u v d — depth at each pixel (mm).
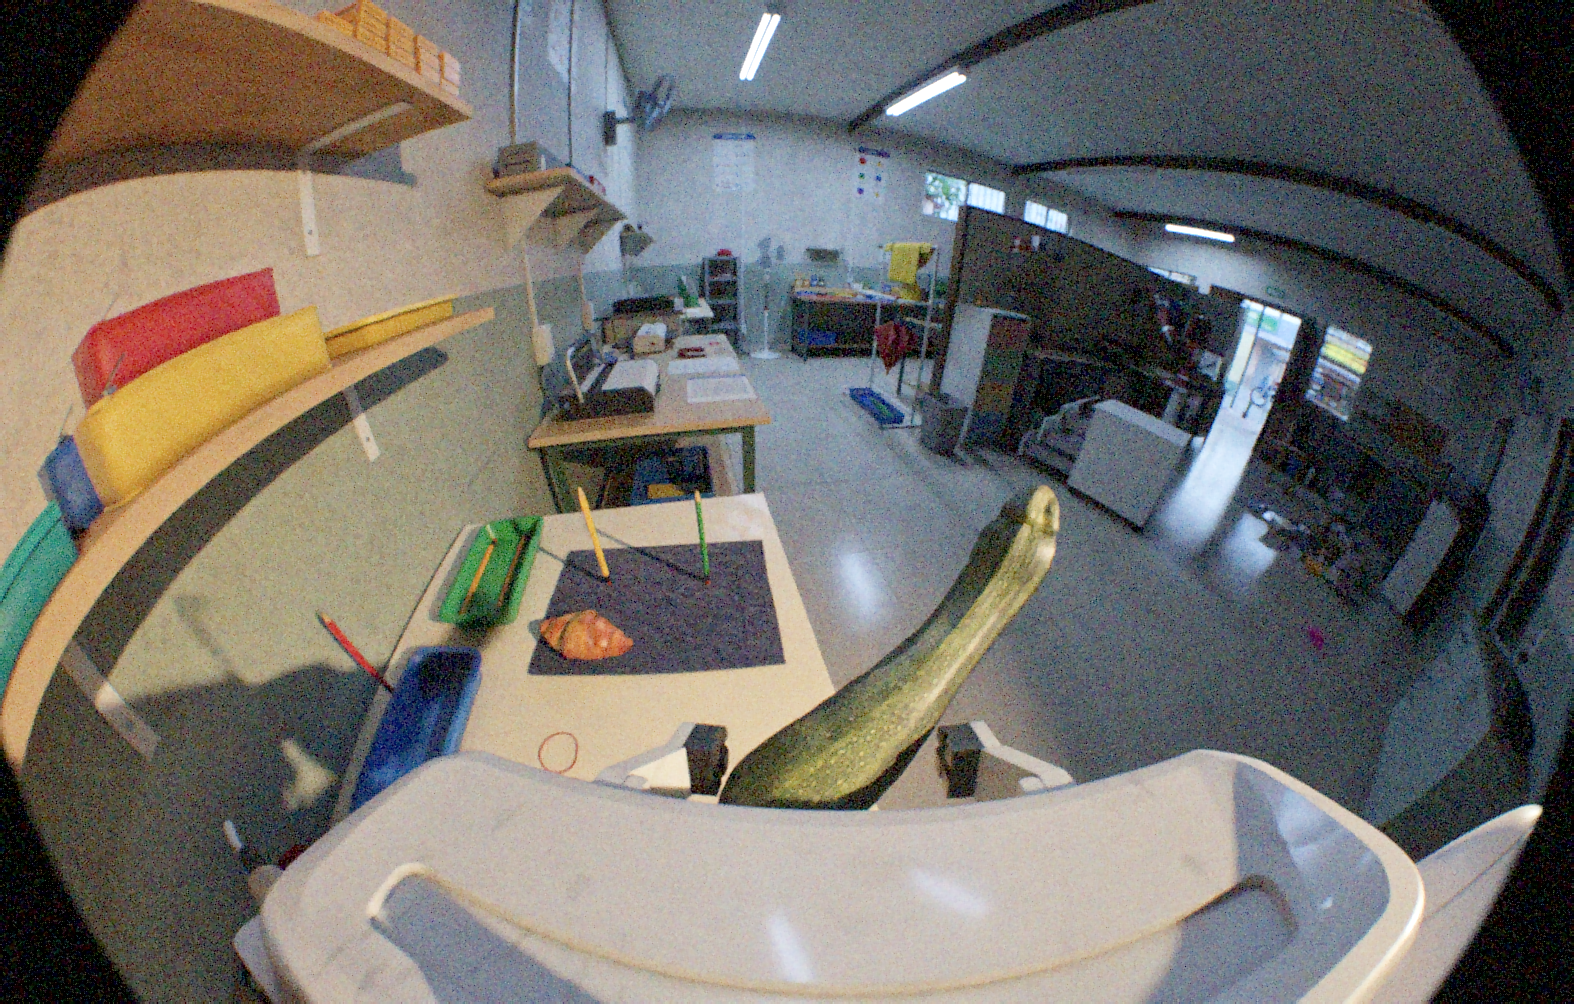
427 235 480
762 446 2629
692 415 1087
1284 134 797
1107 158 2776
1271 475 2654
